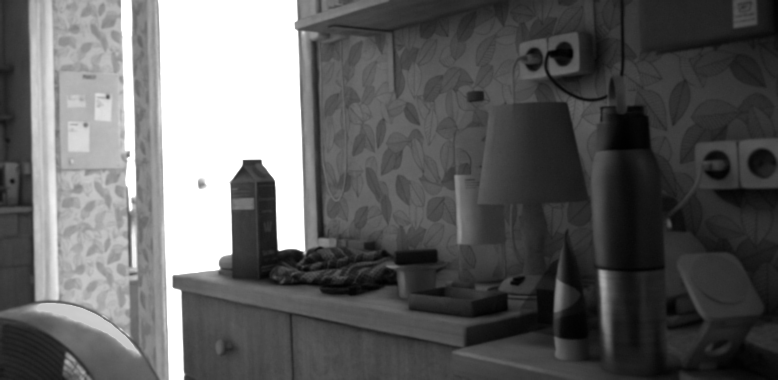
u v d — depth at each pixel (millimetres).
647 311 832
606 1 1343
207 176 3079
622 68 1280
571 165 1231
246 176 1609
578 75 1388
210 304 1638
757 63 1144
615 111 854
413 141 1729
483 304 1101
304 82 2031
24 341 1825
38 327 1708
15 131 5226
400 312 1150
